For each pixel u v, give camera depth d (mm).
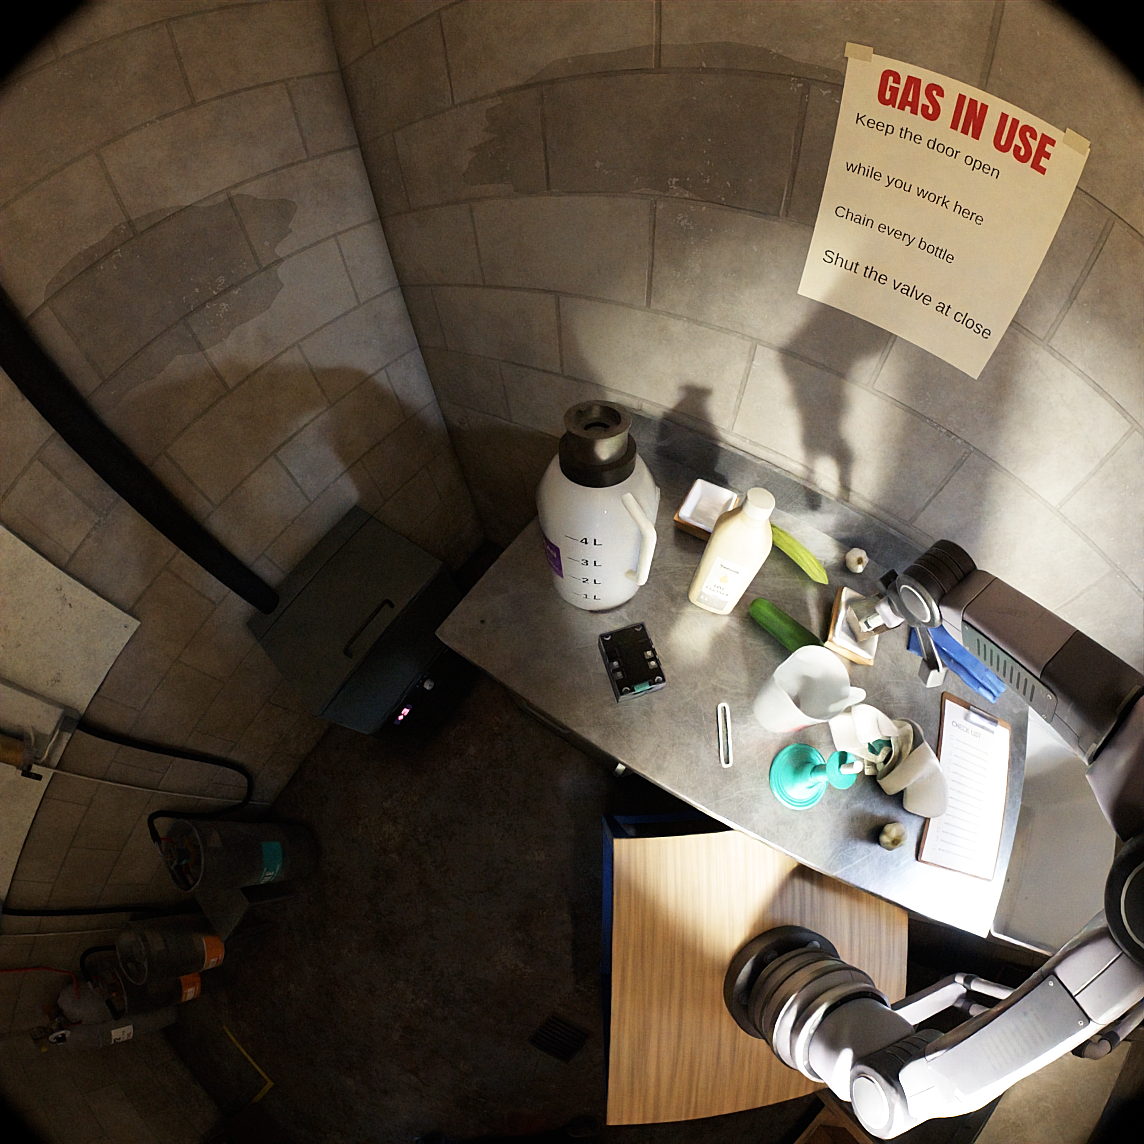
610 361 714
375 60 263
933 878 355
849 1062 154
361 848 1172
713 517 697
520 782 1306
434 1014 843
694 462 778
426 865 1150
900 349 371
